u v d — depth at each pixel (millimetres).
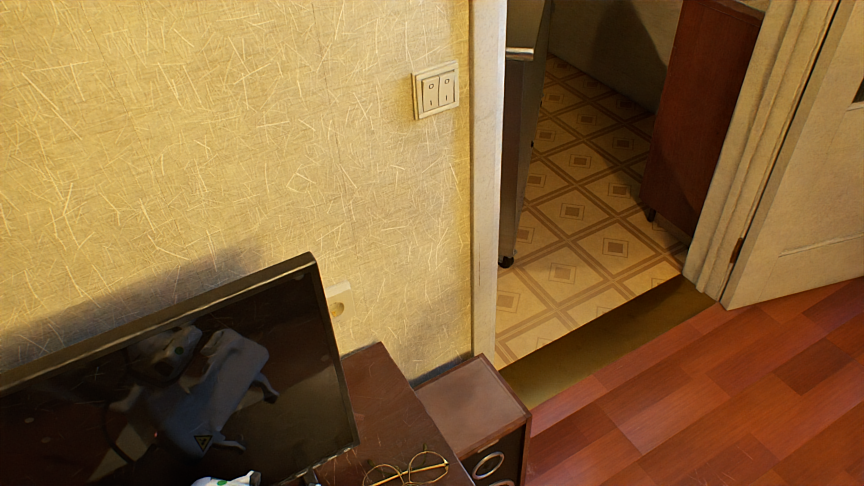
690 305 2057
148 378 693
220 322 700
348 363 1184
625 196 2507
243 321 717
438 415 1272
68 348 639
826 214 1850
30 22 639
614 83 3110
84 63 687
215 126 809
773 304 2053
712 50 1842
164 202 833
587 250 2280
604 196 2512
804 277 2024
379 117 935
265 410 830
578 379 1859
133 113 745
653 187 2287
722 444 1689
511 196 1960
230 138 829
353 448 1051
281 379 811
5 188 720
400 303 1219
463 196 1134
